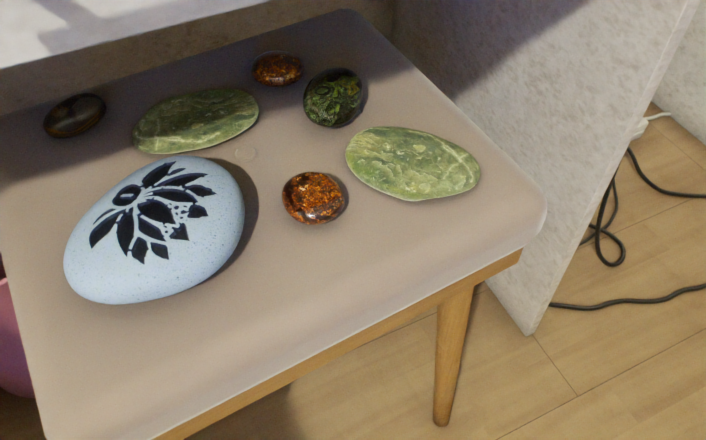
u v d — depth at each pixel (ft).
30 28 0.754
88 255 1.126
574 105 1.940
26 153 1.457
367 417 2.545
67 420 1.049
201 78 1.640
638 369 2.678
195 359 1.119
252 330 1.156
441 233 1.302
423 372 2.673
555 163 2.135
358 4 2.851
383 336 2.788
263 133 1.499
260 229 1.305
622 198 3.326
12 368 2.332
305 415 2.551
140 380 1.090
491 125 2.436
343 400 2.593
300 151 1.458
